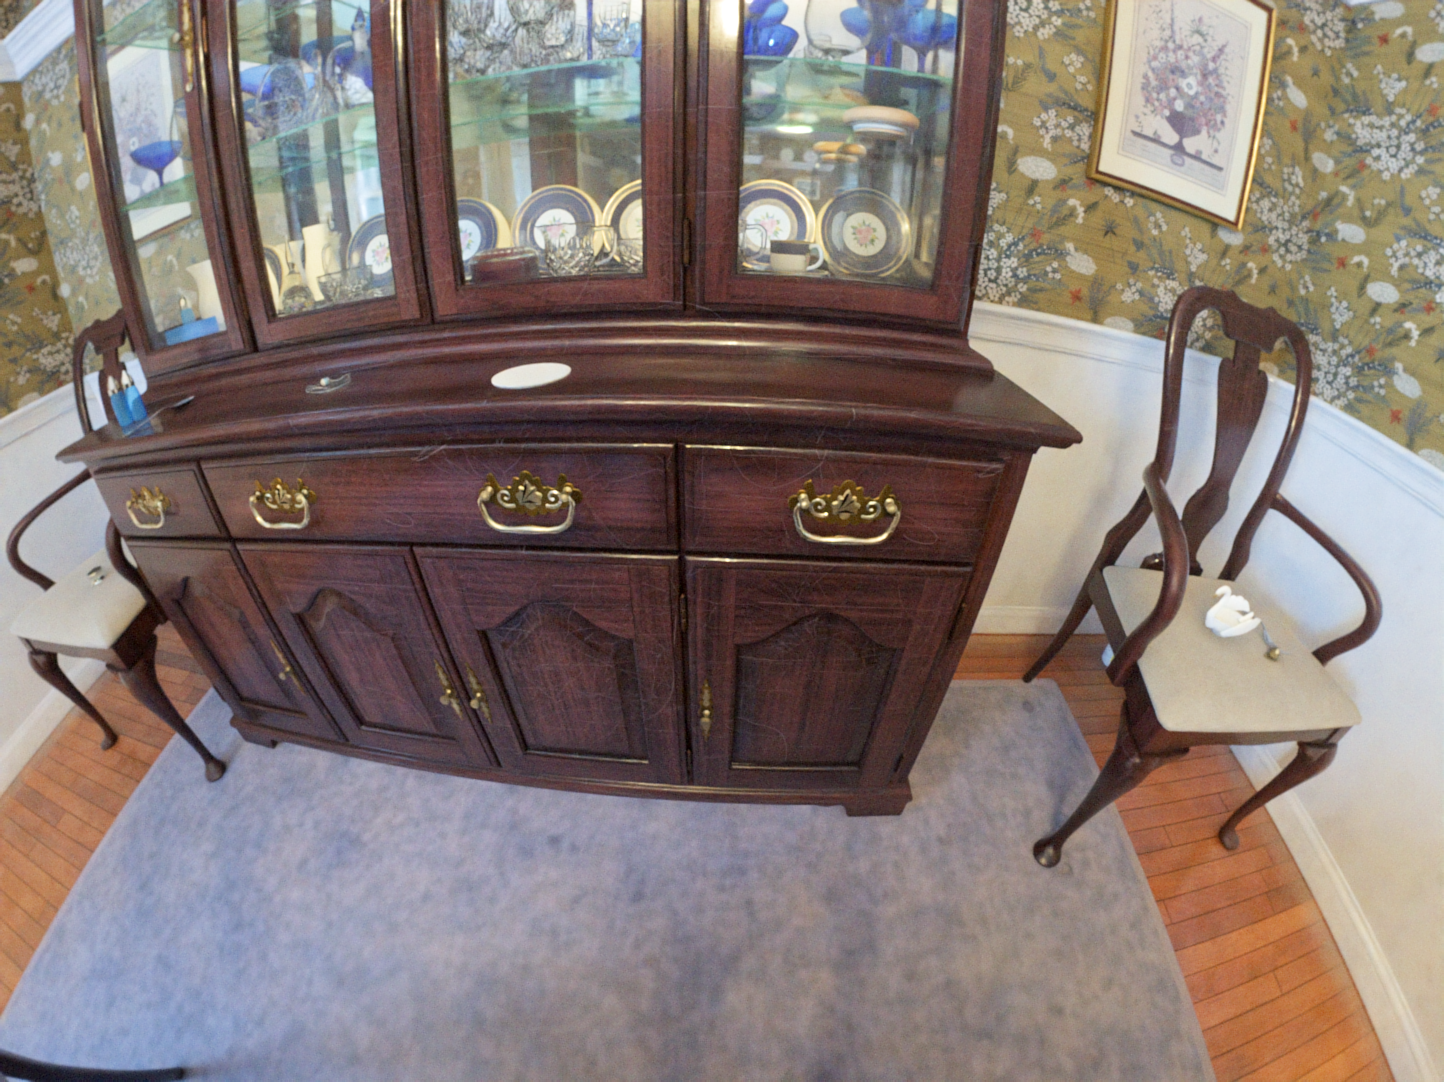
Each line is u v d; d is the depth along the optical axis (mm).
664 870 912
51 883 579
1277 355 922
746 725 841
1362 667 703
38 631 651
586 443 566
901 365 656
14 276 646
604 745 880
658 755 887
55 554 950
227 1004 554
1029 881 866
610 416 527
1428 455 538
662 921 831
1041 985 697
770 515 606
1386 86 386
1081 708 1231
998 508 610
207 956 609
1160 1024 589
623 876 898
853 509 593
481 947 758
